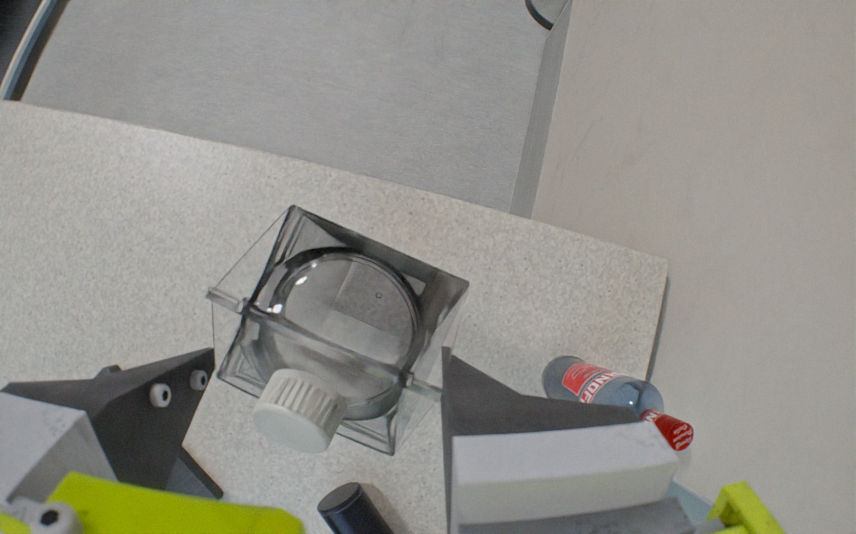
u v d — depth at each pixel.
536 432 0.074
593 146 0.665
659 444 0.065
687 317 0.338
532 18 1.287
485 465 0.063
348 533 0.264
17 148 0.292
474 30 1.261
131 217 0.302
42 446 0.054
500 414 0.080
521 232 0.333
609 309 0.335
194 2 1.177
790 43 0.252
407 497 0.307
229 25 1.183
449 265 0.325
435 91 1.230
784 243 0.245
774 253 0.253
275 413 0.102
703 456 0.267
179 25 1.166
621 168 0.544
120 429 0.077
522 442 0.068
